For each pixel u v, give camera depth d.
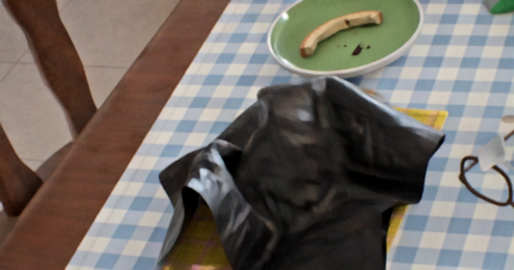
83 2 2.936
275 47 1.175
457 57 1.117
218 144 0.961
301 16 1.215
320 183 0.983
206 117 1.133
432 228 0.944
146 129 1.141
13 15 1.534
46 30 1.568
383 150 0.965
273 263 0.934
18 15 1.536
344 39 1.168
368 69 1.103
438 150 1.018
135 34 2.753
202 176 0.911
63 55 1.594
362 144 0.975
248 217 0.930
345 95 0.984
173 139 1.117
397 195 0.974
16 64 2.775
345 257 0.904
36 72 2.724
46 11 1.560
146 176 1.082
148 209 1.044
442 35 1.151
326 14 1.211
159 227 1.022
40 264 1.019
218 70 1.192
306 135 0.978
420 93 1.086
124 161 1.108
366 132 0.973
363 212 0.918
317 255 0.913
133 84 1.208
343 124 0.986
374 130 0.969
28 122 2.567
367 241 0.901
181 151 1.100
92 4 2.917
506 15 1.154
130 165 1.101
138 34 2.750
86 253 1.016
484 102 1.055
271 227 0.977
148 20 2.790
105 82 2.620
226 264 0.962
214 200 0.904
